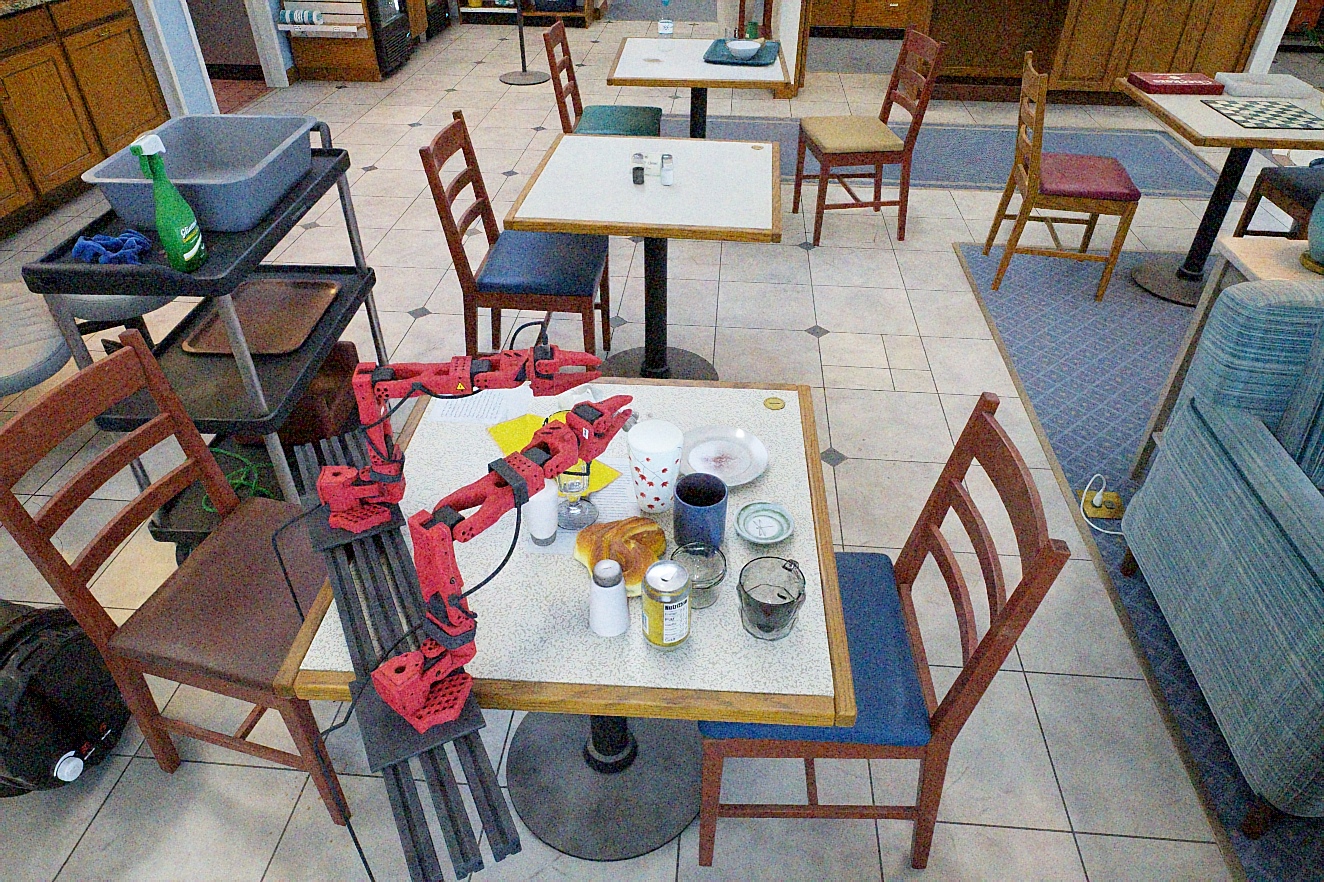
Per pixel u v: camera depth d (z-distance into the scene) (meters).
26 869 1.639
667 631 1.105
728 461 1.461
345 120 5.429
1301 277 1.993
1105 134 5.328
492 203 4.340
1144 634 2.127
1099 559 2.333
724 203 2.404
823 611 1.201
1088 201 3.308
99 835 1.695
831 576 1.255
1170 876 1.647
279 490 2.302
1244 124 3.026
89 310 2.528
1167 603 1.958
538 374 1.173
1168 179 4.701
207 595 1.567
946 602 2.208
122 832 1.700
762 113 5.615
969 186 4.586
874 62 6.733
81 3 4.214
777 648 1.148
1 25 3.761
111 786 1.779
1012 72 5.991
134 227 1.930
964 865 1.662
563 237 2.846
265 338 2.246
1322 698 1.442
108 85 4.430
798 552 1.295
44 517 1.412
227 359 2.167
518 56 6.795
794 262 3.816
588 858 1.651
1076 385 3.032
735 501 1.387
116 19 4.474
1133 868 1.659
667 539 1.315
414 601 1.176
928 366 3.125
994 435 1.380
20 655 1.609
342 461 1.413
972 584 2.259
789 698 1.084
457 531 0.927
